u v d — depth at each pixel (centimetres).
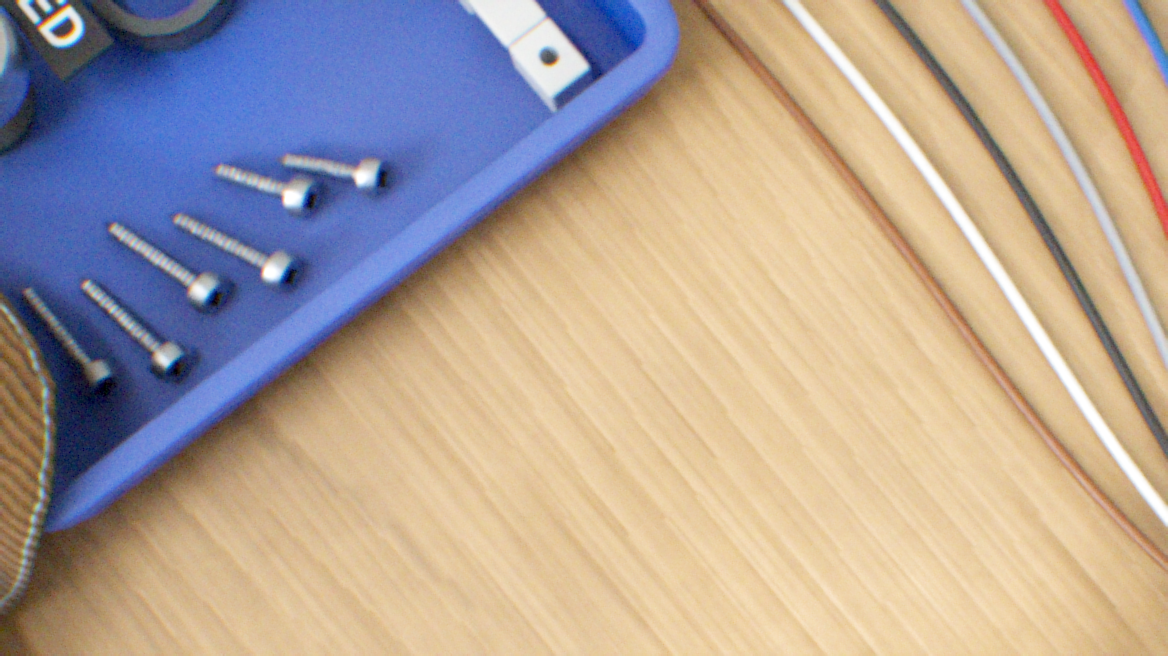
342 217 50.9
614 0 50.6
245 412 50.5
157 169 51.1
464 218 49.0
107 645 49.6
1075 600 49.9
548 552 50.0
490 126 51.3
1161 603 49.9
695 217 51.3
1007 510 50.2
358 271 48.8
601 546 50.0
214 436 50.4
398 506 50.2
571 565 50.0
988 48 52.0
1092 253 51.2
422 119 51.3
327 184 51.1
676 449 50.4
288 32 51.7
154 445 48.1
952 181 51.4
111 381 49.8
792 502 50.2
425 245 48.9
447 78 51.5
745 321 50.9
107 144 51.2
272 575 49.9
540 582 49.9
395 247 48.8
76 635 49.7
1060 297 51.0
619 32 51.4
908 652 49.7
